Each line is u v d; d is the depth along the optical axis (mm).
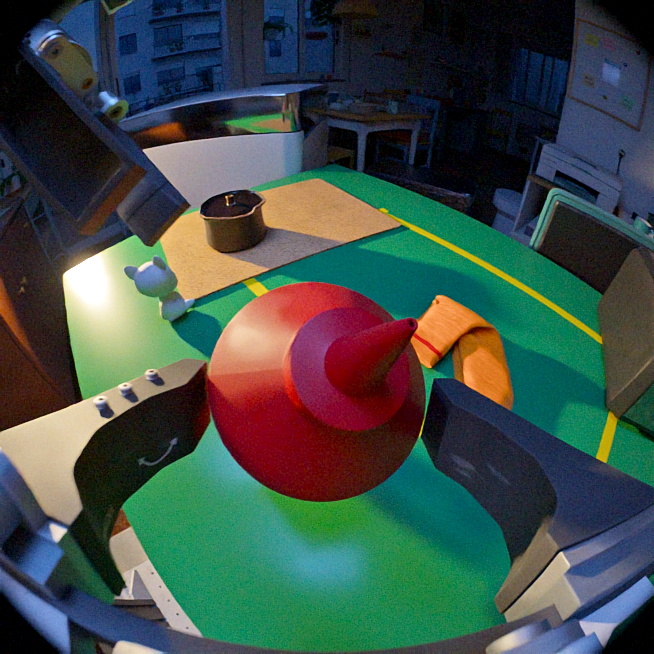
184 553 225
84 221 65
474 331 393
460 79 3659
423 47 2888
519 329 436
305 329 84
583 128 1073
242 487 280
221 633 172
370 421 79
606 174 902
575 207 540
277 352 89
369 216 661
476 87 3667
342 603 203
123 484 64
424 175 2061
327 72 2526
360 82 2797
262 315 102
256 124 779
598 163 1114
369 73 2774
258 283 499
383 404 82
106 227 2112
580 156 1063
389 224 637
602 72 763
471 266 548
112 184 65
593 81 843
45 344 858
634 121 786
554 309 472
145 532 233
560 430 314
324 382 80
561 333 432
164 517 248
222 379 93
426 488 281
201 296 471
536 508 54
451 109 3165
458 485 281
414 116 2024
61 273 1677
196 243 584
